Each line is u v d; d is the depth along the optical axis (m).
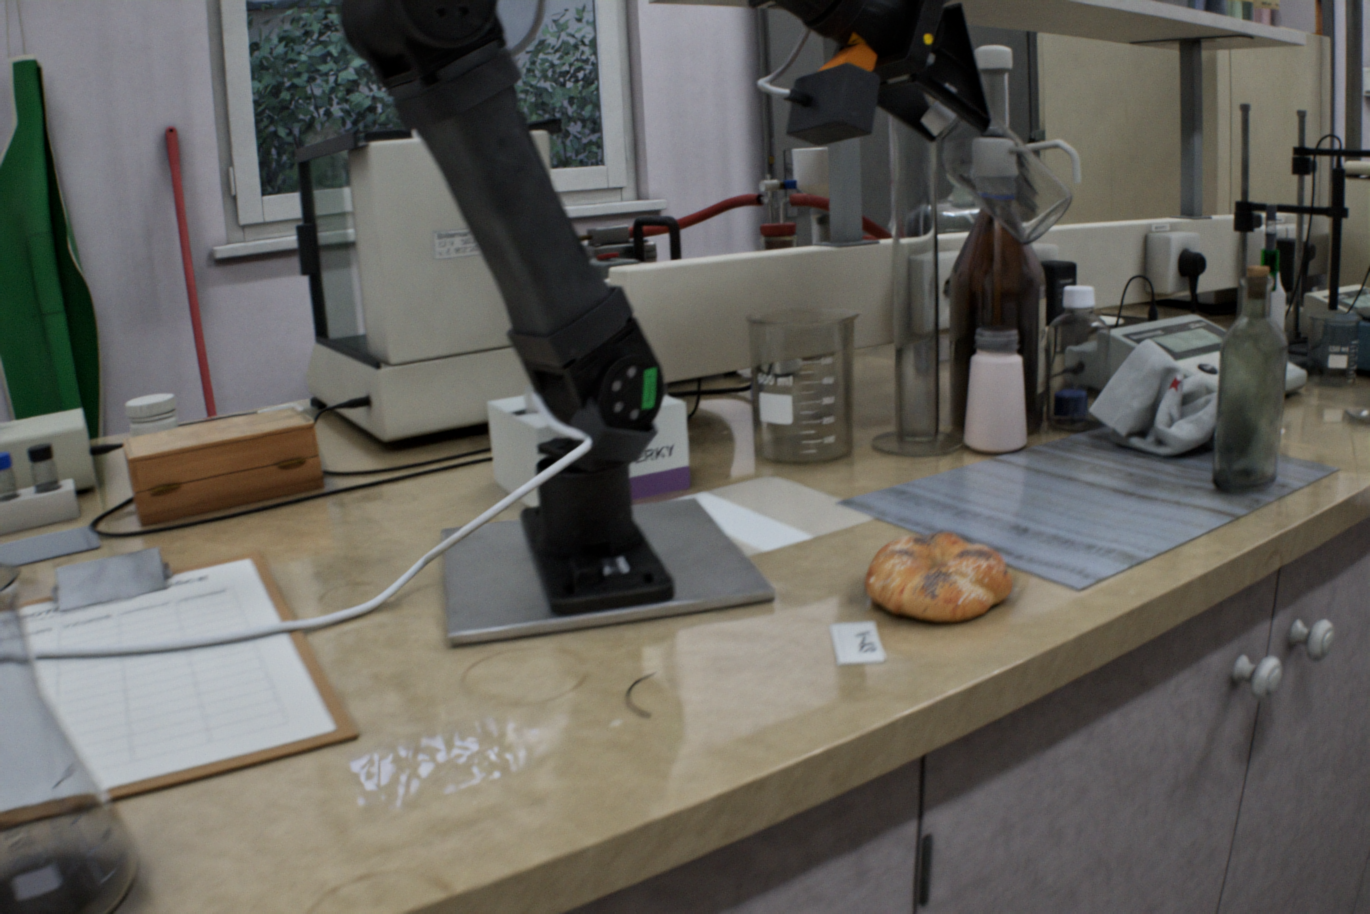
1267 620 0.750
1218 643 0.710
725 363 1.025
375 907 0.376
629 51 2.957
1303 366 1.187
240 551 0.779
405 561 0.743
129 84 2.207
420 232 1.002
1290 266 1.448
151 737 0.496
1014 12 1.163
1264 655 0.761
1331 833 0.966
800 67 3.064
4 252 2.121
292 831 0.425
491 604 0.638
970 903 0.606
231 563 0.744
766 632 0.601
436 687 0.553
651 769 0.467
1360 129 1.691
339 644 0.610
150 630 0.628
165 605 0.668
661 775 0.462
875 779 0.530
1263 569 0.686
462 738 0.500
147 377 2.379
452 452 1.033
